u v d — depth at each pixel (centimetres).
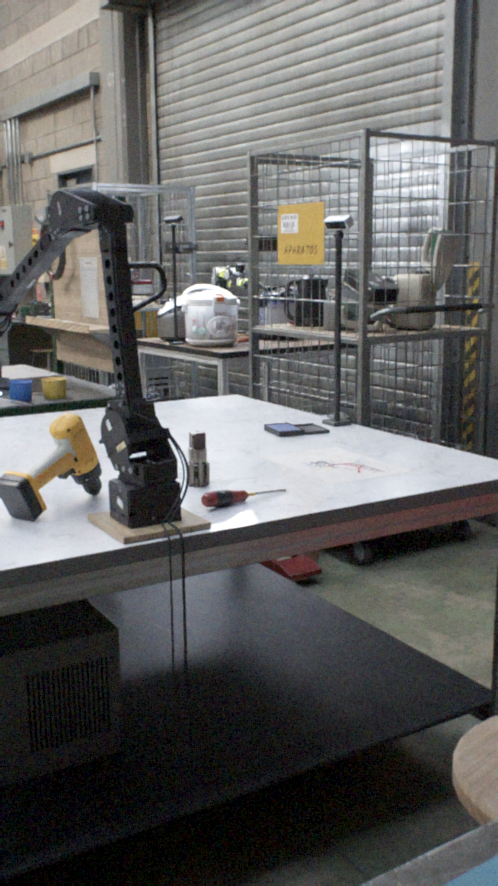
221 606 260.6
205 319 436.2
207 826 197.8
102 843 156.6
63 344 330.2
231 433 234.3
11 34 927.8
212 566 153.1
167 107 655.6
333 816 200.9
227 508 164.4
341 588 338.7
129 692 209.5
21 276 169.7
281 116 539.3
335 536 166.5
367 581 345.8
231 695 207.7
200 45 607.4
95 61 765.1
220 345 441.4
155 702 204.7
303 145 355.3
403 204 460.1
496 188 363.3
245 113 571.3
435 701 204.0
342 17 482.8
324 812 202.4
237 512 161.7
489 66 385.4
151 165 701.2
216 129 602.6
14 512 157.8
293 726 193.7
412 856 187.3
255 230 396.0
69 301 320.4
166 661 225.4
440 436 454.2
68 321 317.7
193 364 594.8
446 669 219.7
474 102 421.7
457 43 418.1
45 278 897.9
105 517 155.0
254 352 405.3
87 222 147.9
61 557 138.2
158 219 683.4
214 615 254.1
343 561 368.7
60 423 163.3
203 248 635.3
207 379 652.3
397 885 48.1
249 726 193.9
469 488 180.6
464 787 104.2
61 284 325.0
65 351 329.3
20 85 923.1
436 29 427.3
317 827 197.1
